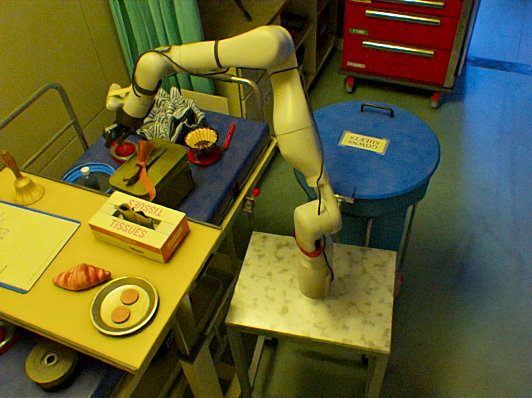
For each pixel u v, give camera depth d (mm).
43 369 1163
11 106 1669
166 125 1737
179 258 1199
